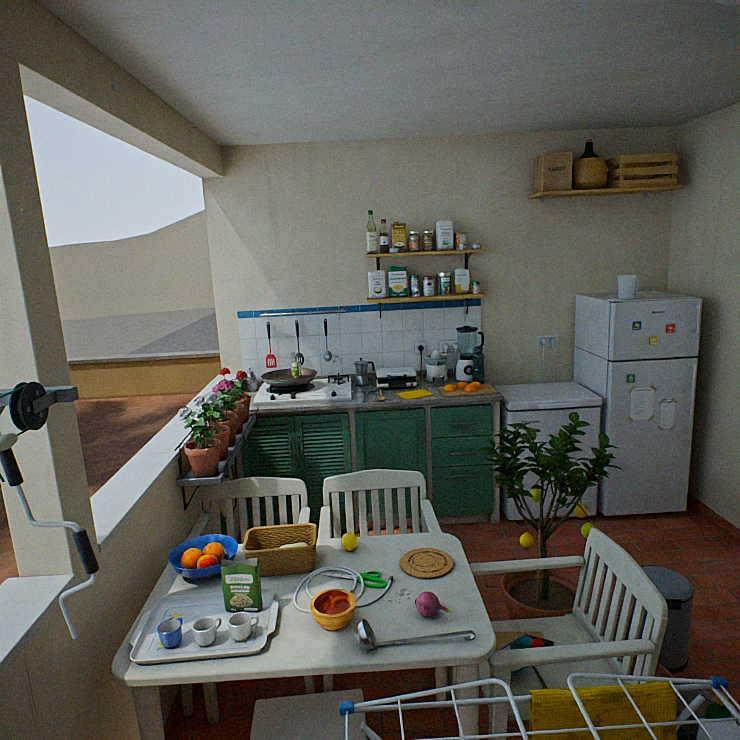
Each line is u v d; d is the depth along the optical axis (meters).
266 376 3.866
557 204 3.926
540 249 3.987
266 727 1.845
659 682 1.206
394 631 1.669
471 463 3.679
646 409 3.588
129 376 7.716
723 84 2.812
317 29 1.855
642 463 3.667
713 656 2.522
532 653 1.673
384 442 3.637
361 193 3.866
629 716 1.196
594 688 1.201
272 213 3.873
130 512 1.974
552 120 3.473
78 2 1.578
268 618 1.734
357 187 3.856
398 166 3.837
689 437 3.640
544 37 2.032
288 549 1.952
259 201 3.854
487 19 1.841
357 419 3.590
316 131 3.457
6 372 1.456
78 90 1.770
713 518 3.672
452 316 4.058
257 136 3.520
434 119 3.284
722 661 2.490
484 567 2.126
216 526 2.700
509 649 1.840
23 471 1.514
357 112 3.022
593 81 2.642
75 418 1.639
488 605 2.948
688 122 3.719
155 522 2.224
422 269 3.988
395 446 3.645
